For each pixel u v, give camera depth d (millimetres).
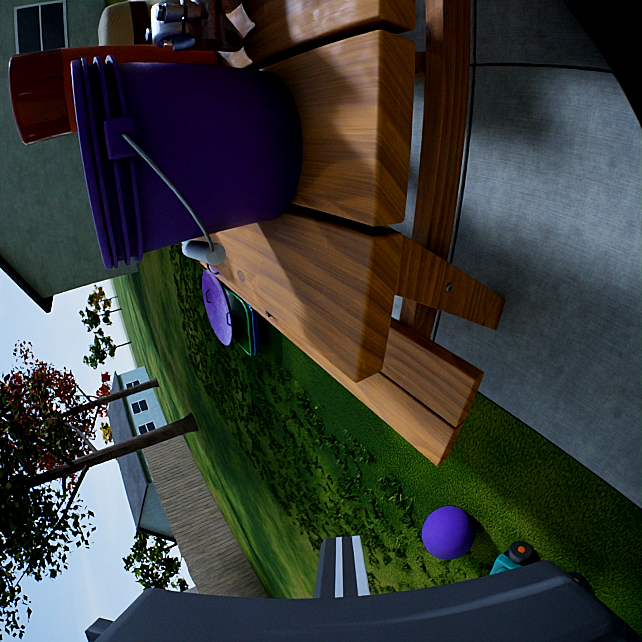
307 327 354
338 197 250
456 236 898
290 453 2598
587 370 637
